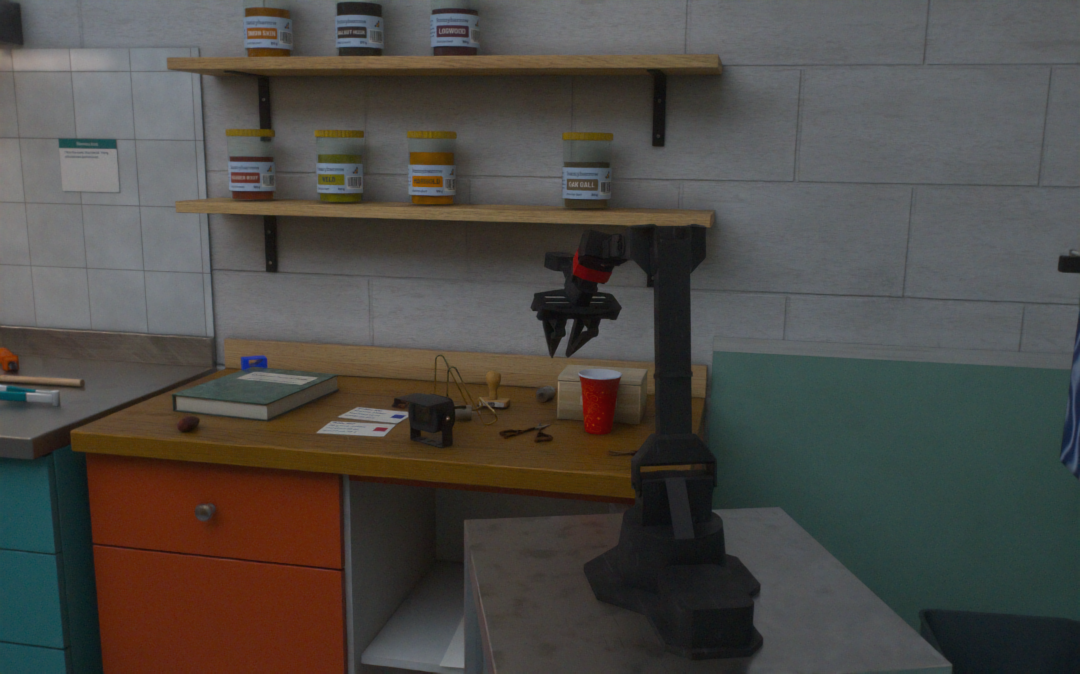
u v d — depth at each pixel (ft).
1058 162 6.153
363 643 6.106
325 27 6.952
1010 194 6.245
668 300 3.940
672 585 3.631
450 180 6.606
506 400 6.487
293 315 7.429
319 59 6.390
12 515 5.960
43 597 6.031
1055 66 6.055
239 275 7.457
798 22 6.308
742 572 4.107
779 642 3.582
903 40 6.202
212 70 6.654
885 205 6.412
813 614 3.804
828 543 6.915
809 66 6.345
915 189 6.355
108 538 6.085
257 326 7.508
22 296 7.859
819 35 6.297
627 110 6.633
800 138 6.440
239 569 5.933
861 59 6.273
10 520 5.971
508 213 6.328
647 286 6.811
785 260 6.609
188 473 5.877
